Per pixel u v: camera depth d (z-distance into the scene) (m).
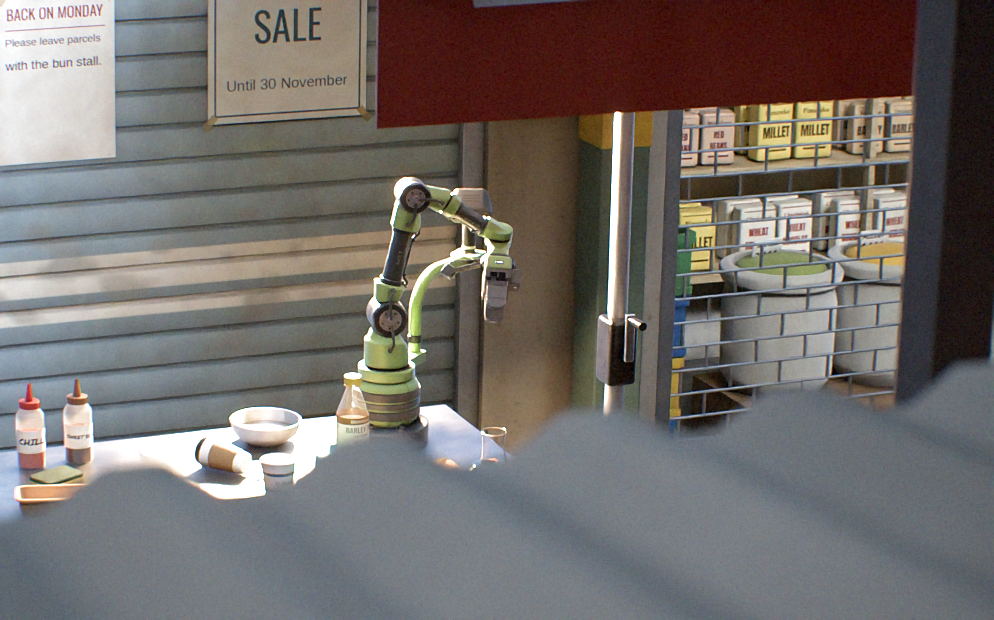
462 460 5.157
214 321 6.411
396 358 5.163
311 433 5.298
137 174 6.220
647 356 6.881
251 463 5.108
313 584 0.637
